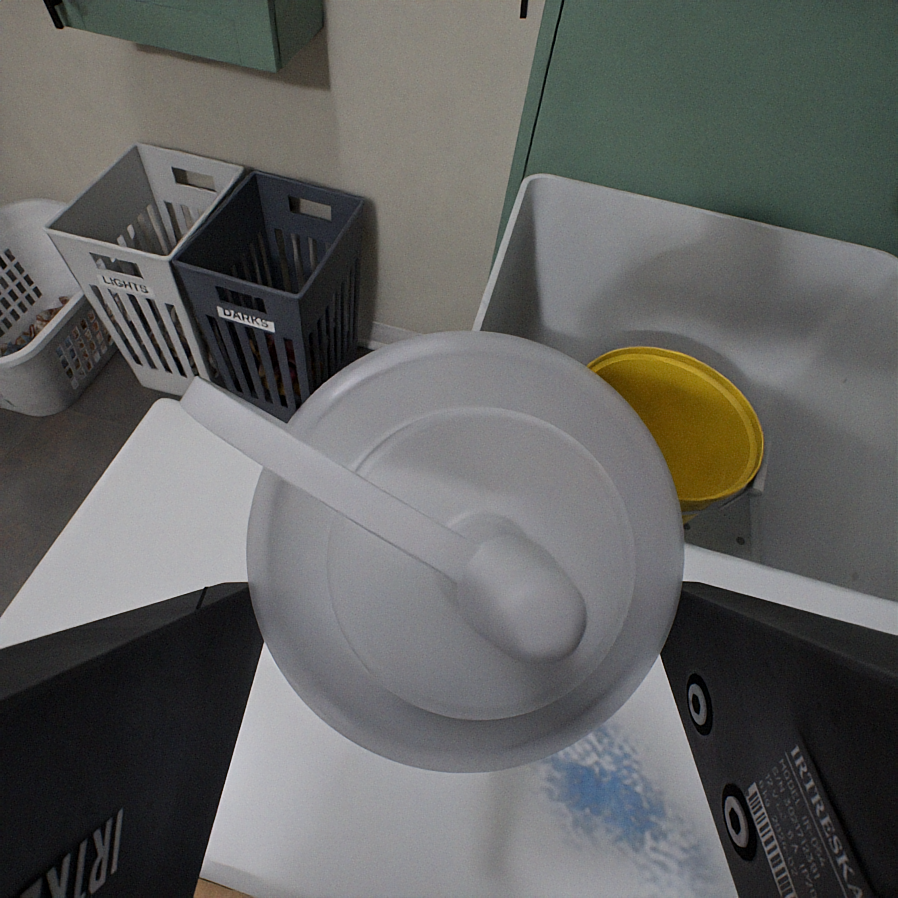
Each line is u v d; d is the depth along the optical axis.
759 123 0.676
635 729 0.271
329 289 1.271
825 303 0.786
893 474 0.619
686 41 0.634
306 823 0.241
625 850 0.244
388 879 0.233
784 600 0.313
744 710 0.071
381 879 0.233
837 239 0.756
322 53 1.133
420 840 0.241
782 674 0.062
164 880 0.067
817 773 0.057
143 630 0.065
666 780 0.260
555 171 0.786
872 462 0.656
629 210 0.761
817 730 0.057
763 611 0.073
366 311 1.656
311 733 0.260
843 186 0.705
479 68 1.078
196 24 0.947
